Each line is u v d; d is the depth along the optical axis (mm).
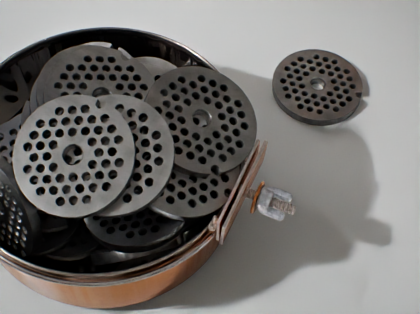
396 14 491
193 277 387
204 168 339
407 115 446
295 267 391
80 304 363
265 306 379
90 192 320
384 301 382
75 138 326
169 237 336
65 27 478
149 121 332
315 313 378
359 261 394
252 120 357
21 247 351
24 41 471
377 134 438
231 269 390
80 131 327
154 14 485
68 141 326
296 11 490
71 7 487
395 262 394
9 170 332
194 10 488
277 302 380
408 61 469
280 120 442
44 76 360
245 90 453
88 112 329
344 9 492
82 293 348
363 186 419
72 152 330
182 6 489
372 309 379
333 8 492
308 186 418
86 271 386
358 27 484
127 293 353
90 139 328
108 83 354
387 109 448
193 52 396
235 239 399
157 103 344
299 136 436
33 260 389
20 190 330
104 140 330
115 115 328
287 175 421
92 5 489
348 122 442
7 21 480
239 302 380
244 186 341
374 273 390
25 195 321
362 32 481
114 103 335
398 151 432
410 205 413
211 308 378
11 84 404
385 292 384
